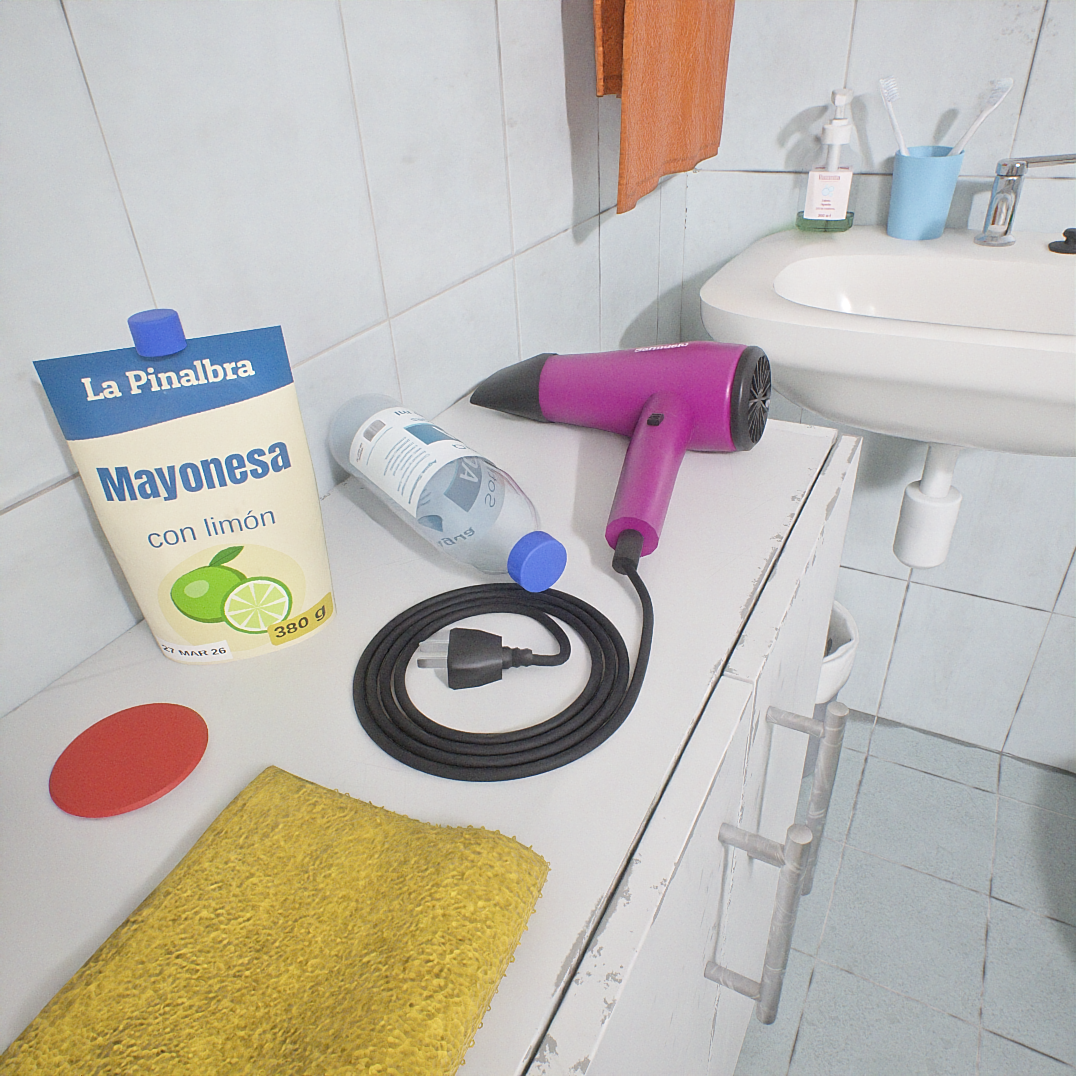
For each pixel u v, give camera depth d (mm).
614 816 351
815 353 776
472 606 471
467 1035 265
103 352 373
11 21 361
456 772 369
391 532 558
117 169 418
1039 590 1209
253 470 409
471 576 509
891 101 960
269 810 347
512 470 625
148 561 412
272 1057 261
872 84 993
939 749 1391
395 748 383
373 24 555
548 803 358
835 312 775
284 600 441
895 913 1147
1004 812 1277
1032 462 1124
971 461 1162
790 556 511
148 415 387
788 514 549
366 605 489
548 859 335
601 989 290
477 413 720
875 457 1225
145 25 415
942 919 1136
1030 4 889
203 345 385
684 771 371
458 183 679
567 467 624
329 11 519
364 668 434
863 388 786
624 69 712
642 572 502
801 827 395
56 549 433
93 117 402
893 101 992
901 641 1363
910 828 1262
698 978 468
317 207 546
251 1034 270
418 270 657
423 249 656
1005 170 905
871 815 1286
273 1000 280
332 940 297
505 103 715
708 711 402
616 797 359
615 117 912
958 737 1404
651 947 321
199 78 448
